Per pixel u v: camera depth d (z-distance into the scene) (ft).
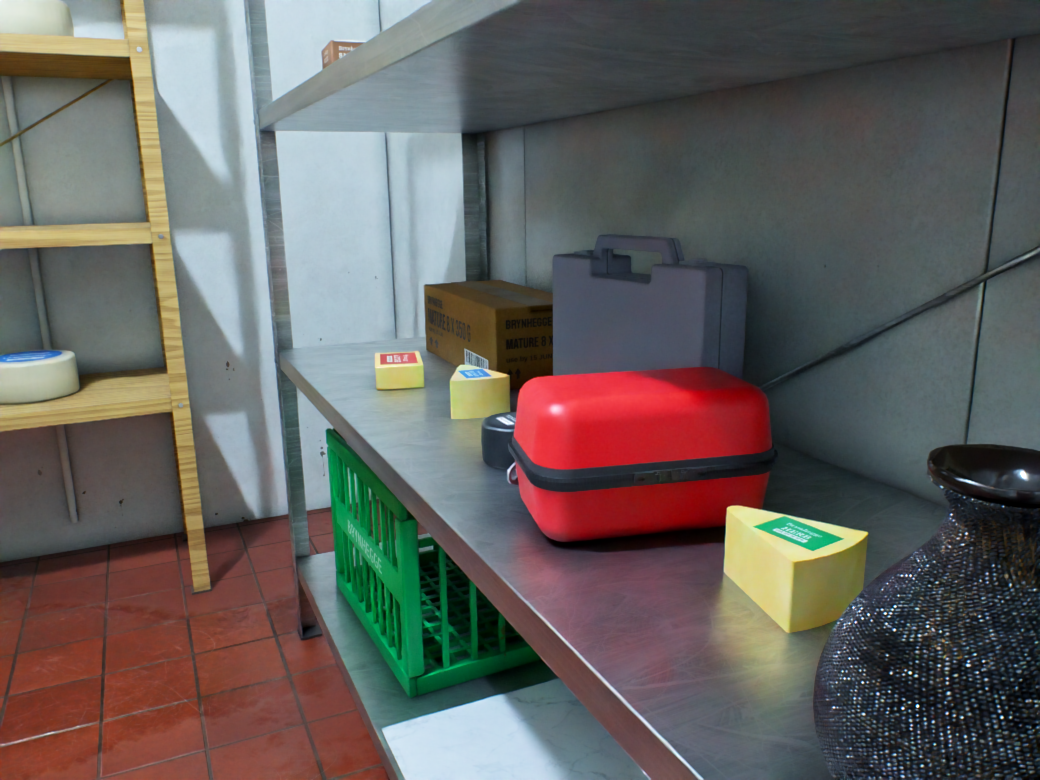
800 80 2.801
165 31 6.330
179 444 5.798
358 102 3.341
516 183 4.918
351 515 4.521
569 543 2.229
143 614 5.782
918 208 2.441
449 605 4.679
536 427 2.151
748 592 1.928
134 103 6.266
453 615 4.615
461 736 3.605
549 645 1.820
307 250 7.113
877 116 2.535
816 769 1.352
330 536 7.041
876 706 1.054
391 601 4.738
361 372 4.385
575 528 2.163
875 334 2.608
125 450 6.845
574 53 2.218
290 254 7.061
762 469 2.219
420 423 3.404
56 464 6.652
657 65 2.462
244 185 6.795
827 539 1.829
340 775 4.153
